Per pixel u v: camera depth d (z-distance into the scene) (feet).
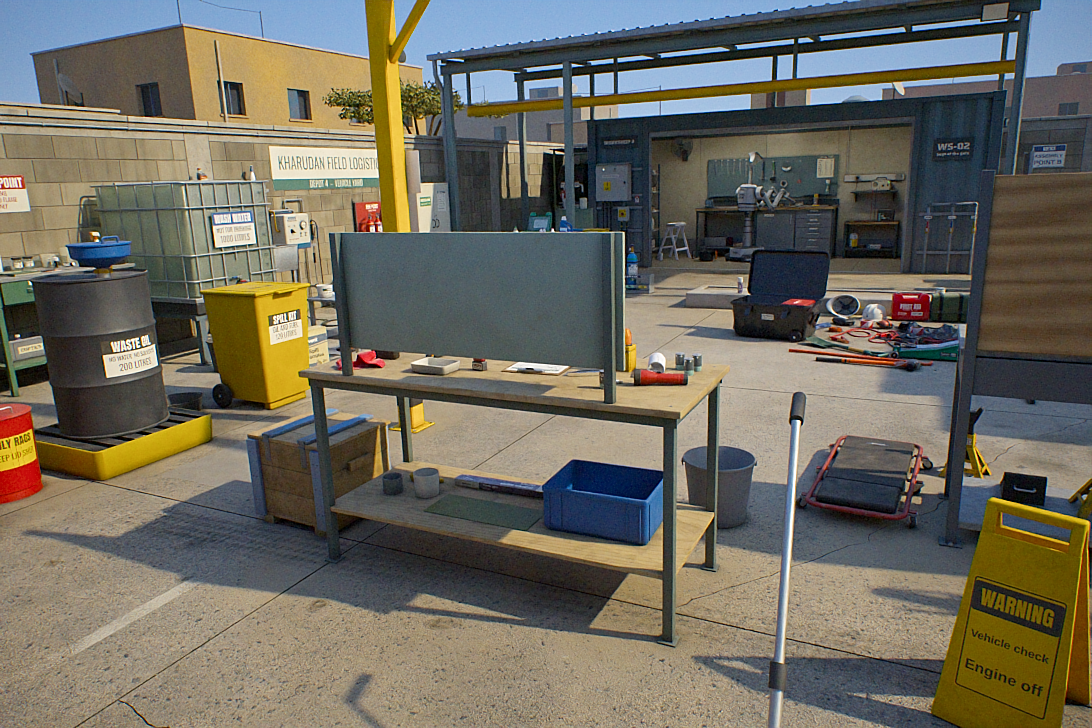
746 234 43.303
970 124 34.208
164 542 10.915
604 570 9.715
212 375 20.788
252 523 11.440
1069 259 8.812
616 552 8.515
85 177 22.685
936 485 11.970
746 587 9.201
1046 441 13.708
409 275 8.596
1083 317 8.878
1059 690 6.273
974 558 6.784
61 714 7.355
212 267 21.904
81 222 22.681
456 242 8.219
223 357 17.391
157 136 24.664
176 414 15.399
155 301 22.278
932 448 13.555
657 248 49.138
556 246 7.699
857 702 7.146
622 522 8.664
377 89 14.068
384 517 9.620
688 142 46.574
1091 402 9.028
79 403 13.689
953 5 27.242
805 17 32.173
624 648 8.088
